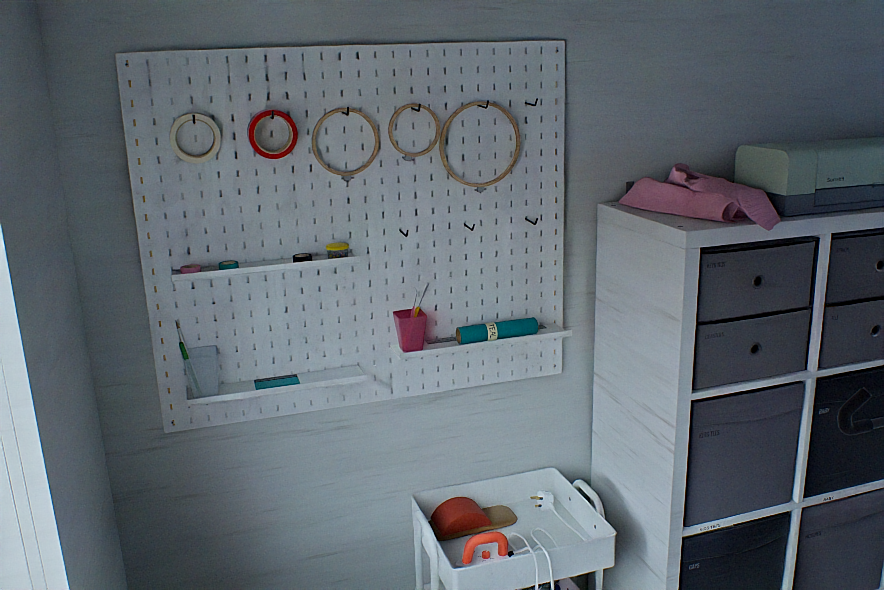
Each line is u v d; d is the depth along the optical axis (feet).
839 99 7.243
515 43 6.113
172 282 5.463
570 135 6.521
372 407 6.591
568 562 6.034
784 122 7.122
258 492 6.472
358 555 6.901
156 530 6.289
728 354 5.911
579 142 6.561
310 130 5.812
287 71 5.660
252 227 5.859
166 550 6.356
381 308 6.322
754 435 6.193
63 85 5.309
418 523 6.446
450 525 6.534
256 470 6.420
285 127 5.753
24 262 4.010
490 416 6.952
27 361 3.828
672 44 6.595
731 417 6.035
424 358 6.543
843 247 6.029
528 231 6.542
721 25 6.689
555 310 6.812
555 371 6.953
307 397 6.320
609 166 6.699
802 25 6.930
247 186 5.775
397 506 6.896
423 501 6.836
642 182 6.410
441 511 6.711
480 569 5.803
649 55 6.557
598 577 6.578
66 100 5.338
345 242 6.100
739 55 6.812
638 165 6.779
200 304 5.883
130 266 5.734
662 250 5.811
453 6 5.972
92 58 5.323
